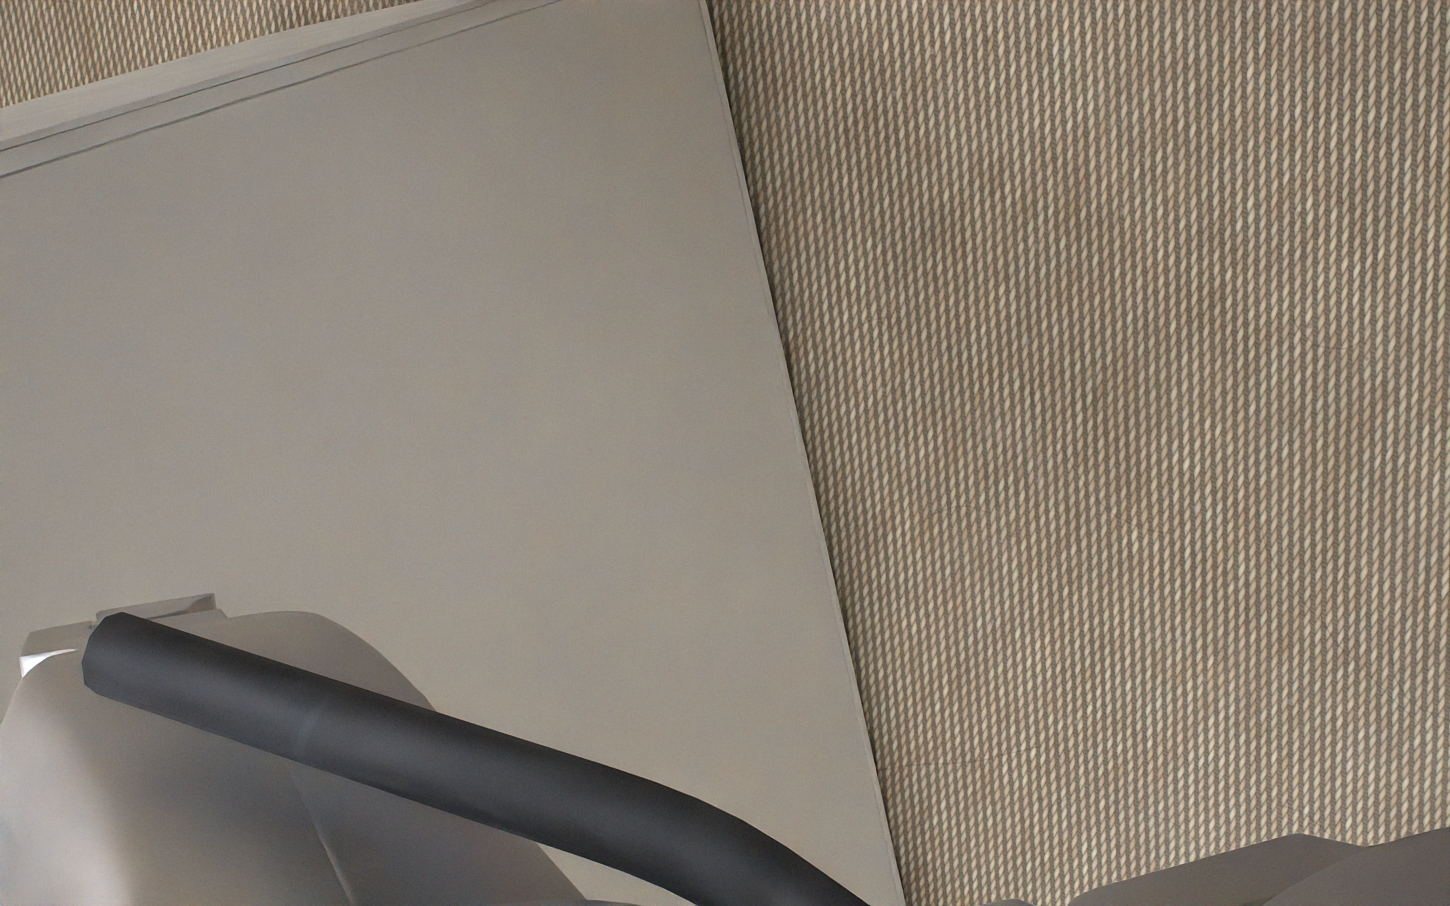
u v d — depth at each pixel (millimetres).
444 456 1111
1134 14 1278
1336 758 1394
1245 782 1430
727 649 1362
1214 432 1350
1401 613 1339
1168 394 1355
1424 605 1330
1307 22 1235
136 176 927
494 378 1154
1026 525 1434
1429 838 118
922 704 1522
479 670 1127
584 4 1255
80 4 1634
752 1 1385
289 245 1013
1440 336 1266
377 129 1076
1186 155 1294
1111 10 1283
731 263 1395
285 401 1004
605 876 1223
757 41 1393
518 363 1175
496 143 1168
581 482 1224
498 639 1144
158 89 986
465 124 1143
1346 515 1331
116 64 1639
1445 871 112
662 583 1296
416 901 142
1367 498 1321
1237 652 1398
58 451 879
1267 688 1398
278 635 185
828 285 1435
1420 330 1270
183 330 947
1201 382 1342
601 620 1234
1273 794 1424
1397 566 1329
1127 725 1454
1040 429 1403
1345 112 1243
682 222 1342
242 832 148
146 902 143
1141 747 1456
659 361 1308
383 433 1067
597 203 1255
